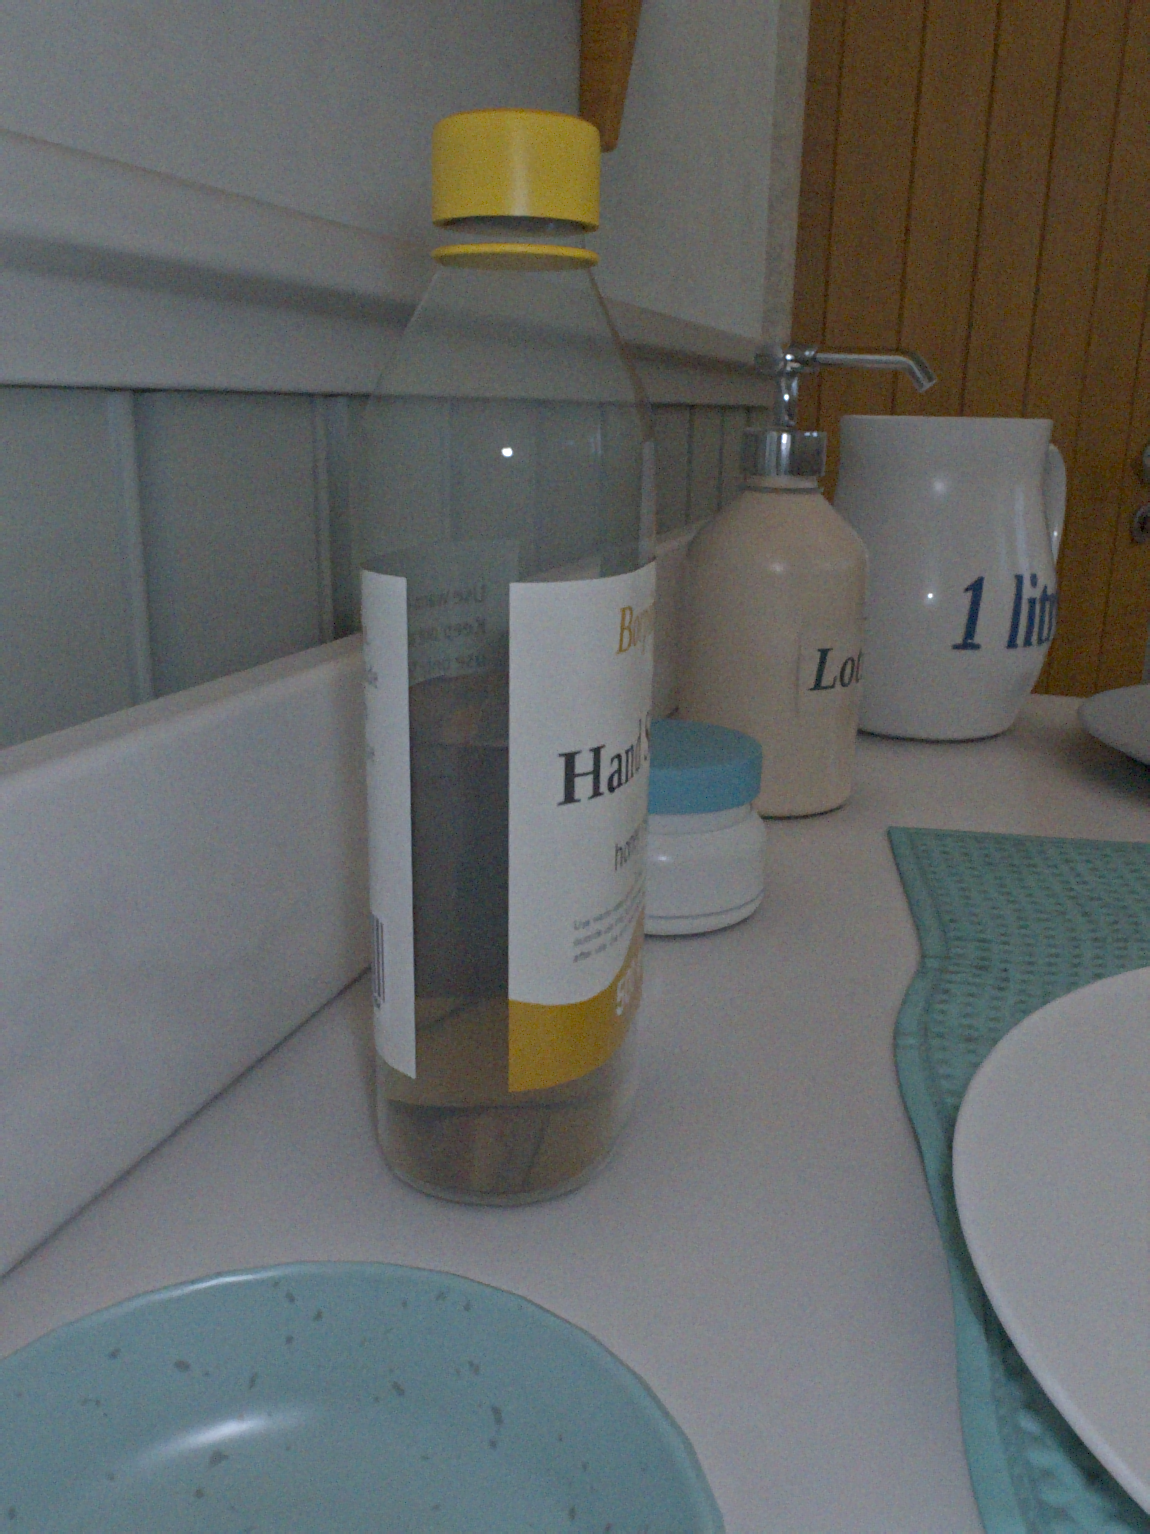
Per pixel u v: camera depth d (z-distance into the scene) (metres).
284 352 0.348
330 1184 0.261
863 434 0.588
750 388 0.934
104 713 0.303
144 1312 0.181
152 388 0.300
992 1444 0.196
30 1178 0.233
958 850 0.463
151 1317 0.181
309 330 0.357
